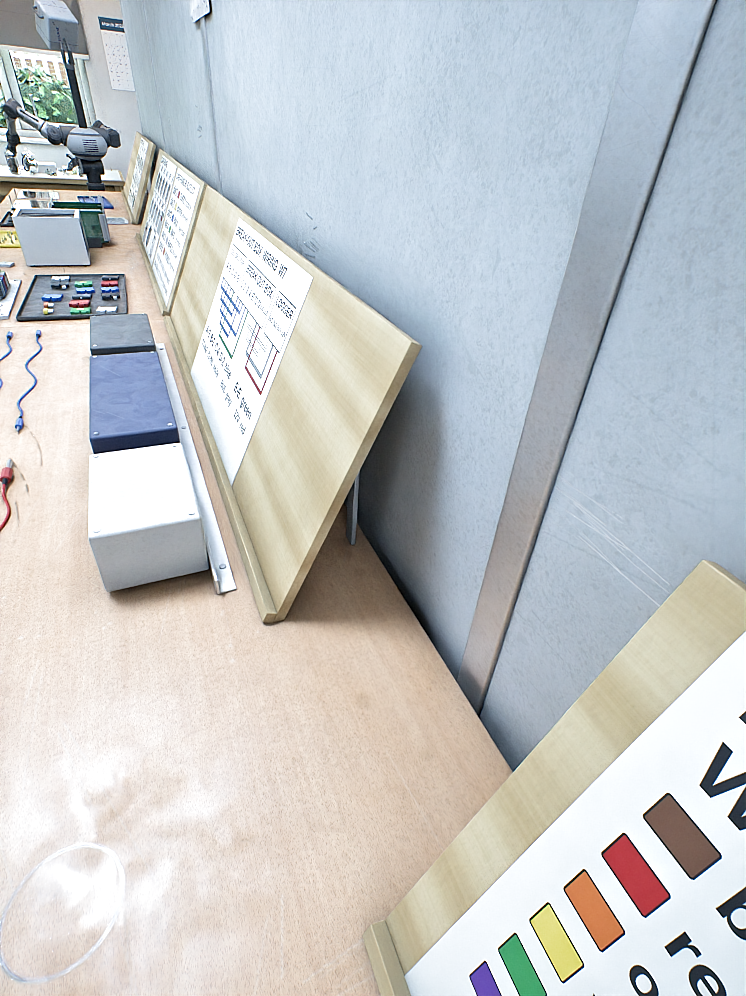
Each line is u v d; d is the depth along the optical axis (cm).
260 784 42.5
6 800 40.7
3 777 42.0
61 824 39.5
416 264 46.6
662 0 23.0
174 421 73.3
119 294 146.7
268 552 59.9
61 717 46.2
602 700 25.2
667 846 22.0
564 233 30.6
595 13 26.4
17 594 57.2
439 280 43.6
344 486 49.2
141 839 39.0
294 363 62.4
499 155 34.4
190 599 58.0
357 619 57.0
